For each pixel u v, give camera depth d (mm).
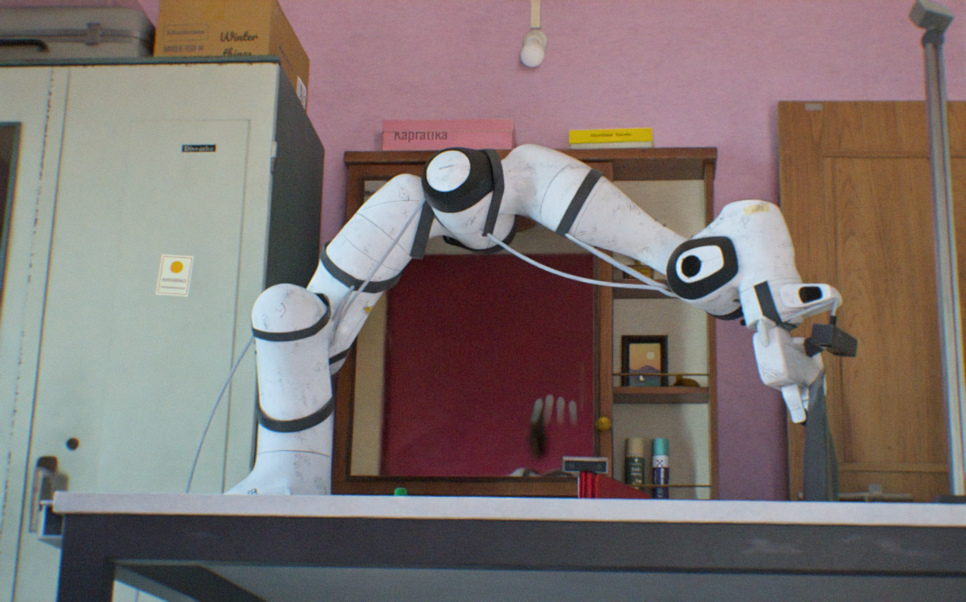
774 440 3783
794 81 4045
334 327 2414
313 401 2368
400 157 3885
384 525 1760
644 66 4091
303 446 2346
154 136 3518
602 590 2442
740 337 3863
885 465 3579
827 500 2008
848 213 3761
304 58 4010
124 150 3519
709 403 3697
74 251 3459
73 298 3428
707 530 1744
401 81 4137
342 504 1759
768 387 3822
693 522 1746
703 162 3849
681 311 3871
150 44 3782
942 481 3568
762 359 2107
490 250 2487
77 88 3573
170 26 3715
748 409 3810
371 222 2428
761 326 2112
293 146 3710
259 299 2354
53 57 3728
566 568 1758
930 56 1918
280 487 2313
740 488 3757
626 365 3814
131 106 3549
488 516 1748
